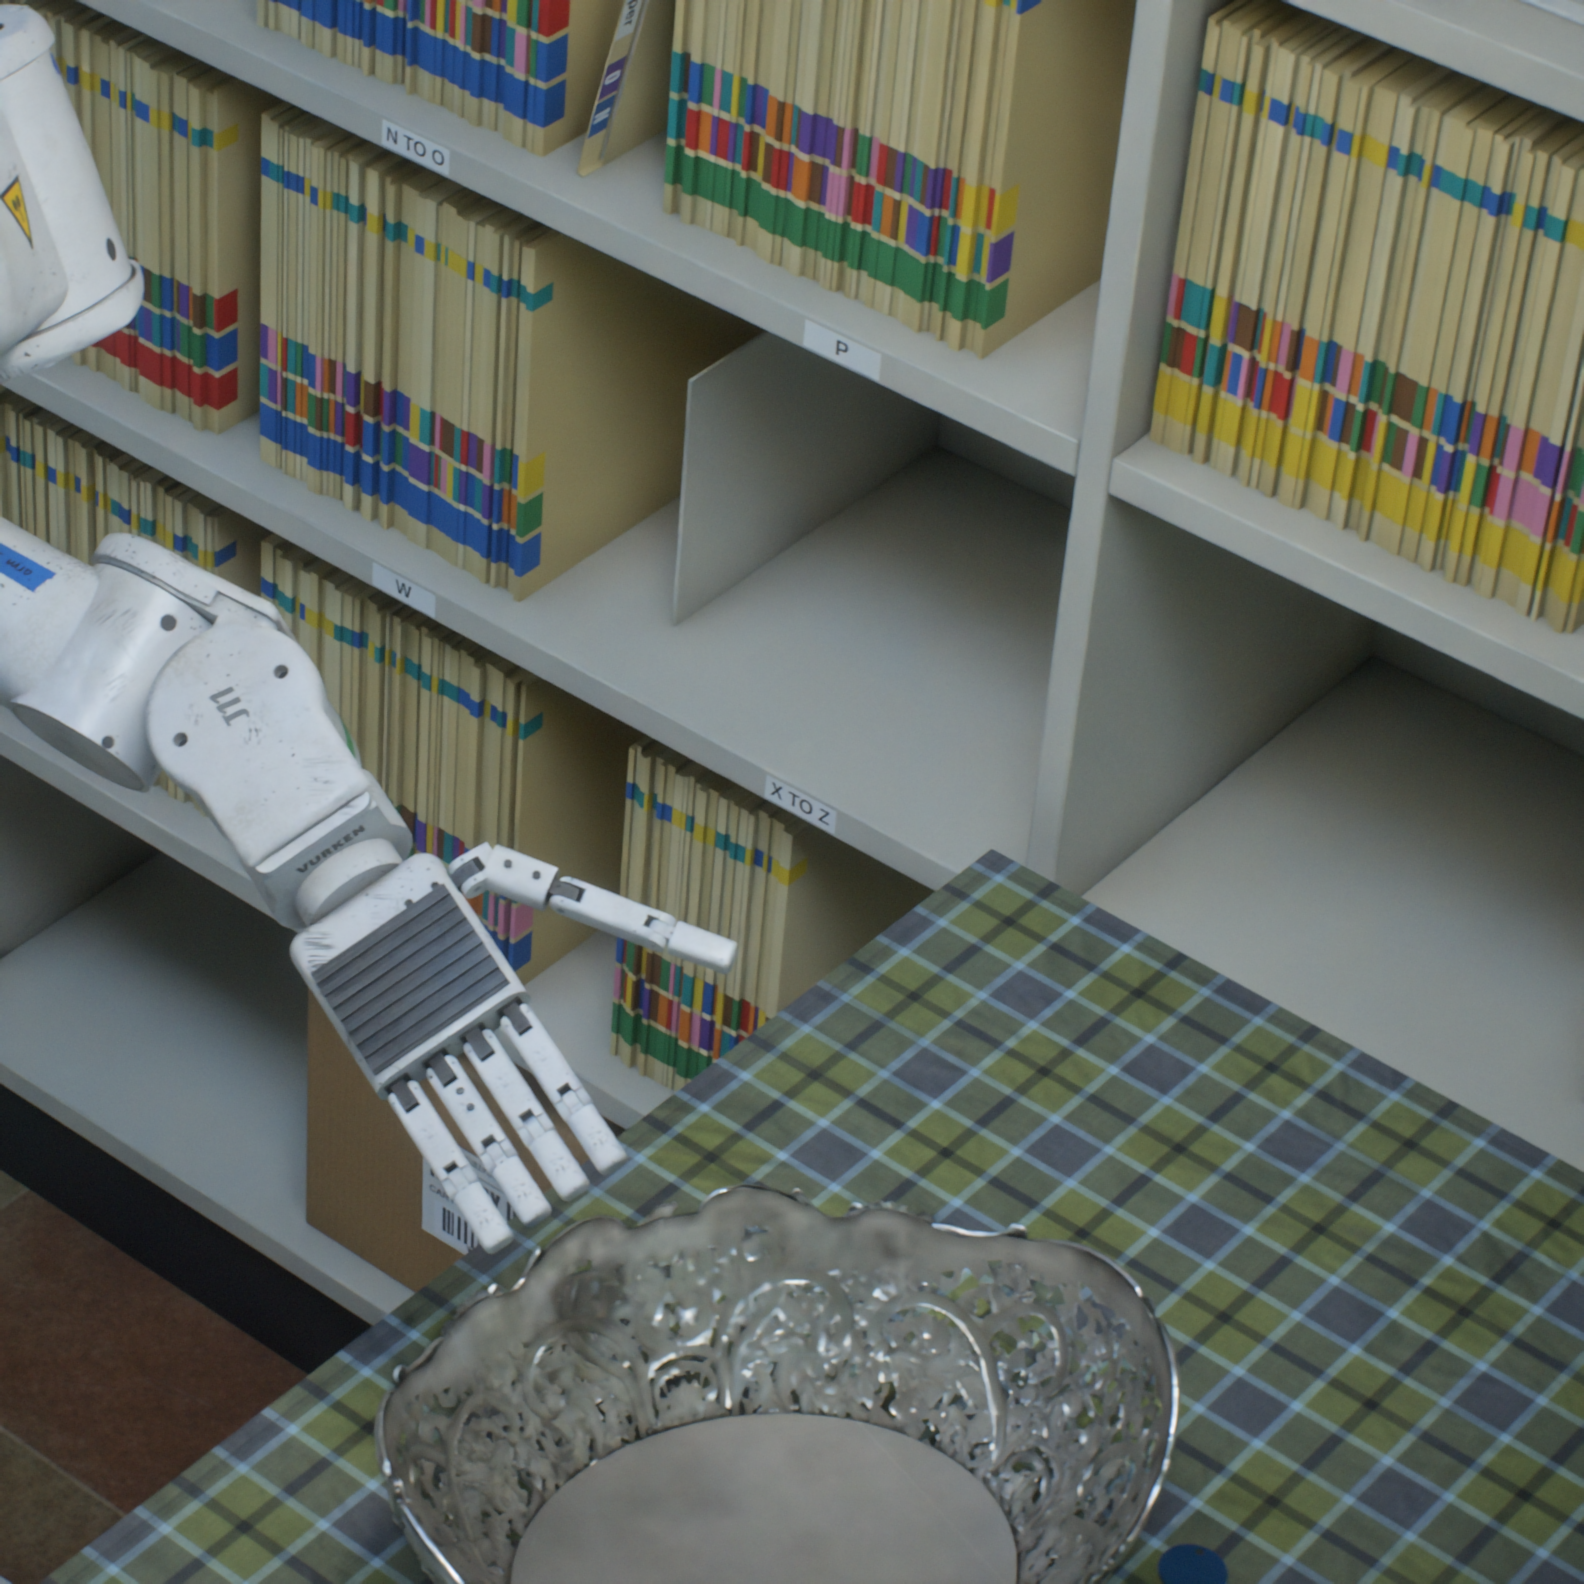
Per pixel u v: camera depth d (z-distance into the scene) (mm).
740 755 2610
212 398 2836
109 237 1967
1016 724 2643
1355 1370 2149
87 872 3411
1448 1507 2082
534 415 2647
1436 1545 2063
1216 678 2546
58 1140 3290
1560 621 2214
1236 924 2506
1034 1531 1993
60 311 1944
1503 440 2190
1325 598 2621
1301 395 2258
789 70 2392
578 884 2056
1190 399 2310
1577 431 2164
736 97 2430
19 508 3014
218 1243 3210
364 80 2602
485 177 2540
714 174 2465
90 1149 3267
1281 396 2267
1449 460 2215
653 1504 2009
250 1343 3230
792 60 2387
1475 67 2076
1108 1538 1934
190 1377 3201
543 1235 2200
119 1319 3244
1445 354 2191
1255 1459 2101
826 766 2604
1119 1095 2297
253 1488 2061
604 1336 2032
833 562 2765
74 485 2967
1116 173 2241
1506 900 2532
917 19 2320
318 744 2042
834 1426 2051
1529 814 2595
